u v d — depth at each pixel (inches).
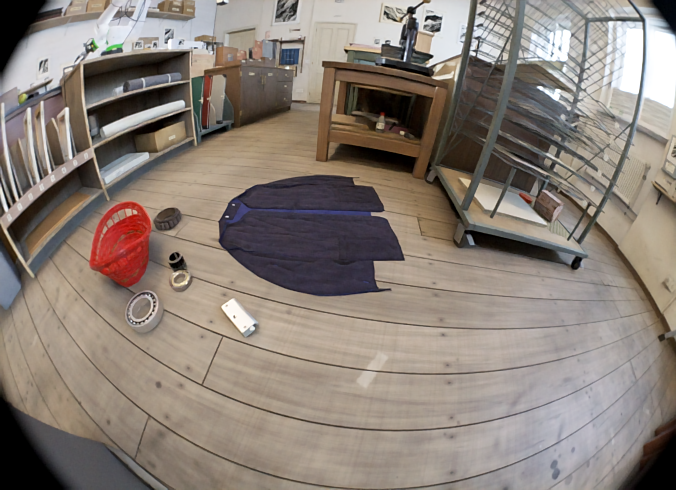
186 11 79.70
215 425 10.76
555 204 34.45
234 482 7.24
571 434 8.13
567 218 58.46
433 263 29.55
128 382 10.10
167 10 62.70
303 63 162.27
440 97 40.71
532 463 7.45
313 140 71.12
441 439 11.92
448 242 33.98
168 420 9.39
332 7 123.71
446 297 24.89
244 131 77.59
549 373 15.55
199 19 105.64
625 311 21.67
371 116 76.21
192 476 6.27
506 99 20.59
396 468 10.05
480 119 43.32
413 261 29.41
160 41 82.91
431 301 24.24
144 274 20.19
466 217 30.50
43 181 10.61
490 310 23.57
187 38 108.10
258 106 91.16
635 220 36.19
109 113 30.62
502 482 6.96
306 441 11.55
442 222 38.68
